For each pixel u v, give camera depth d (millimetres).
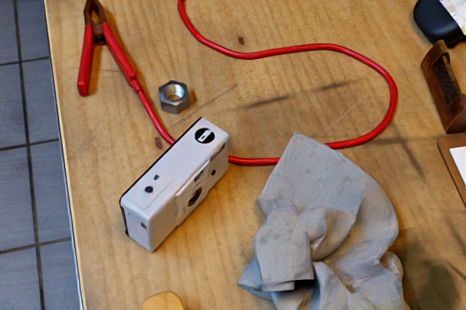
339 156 619
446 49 688
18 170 1706
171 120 680
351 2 788
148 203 548
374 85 714
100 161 648
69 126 672
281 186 631
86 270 582
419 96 707
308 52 740
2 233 1601
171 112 683
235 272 585
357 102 700
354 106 697
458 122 662
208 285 577
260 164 647
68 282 1533
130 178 638
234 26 760
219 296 571
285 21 767
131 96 697
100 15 737
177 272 583
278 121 683
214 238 603
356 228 600
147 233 559
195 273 583
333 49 738
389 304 544
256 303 569
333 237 569
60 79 707
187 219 614
